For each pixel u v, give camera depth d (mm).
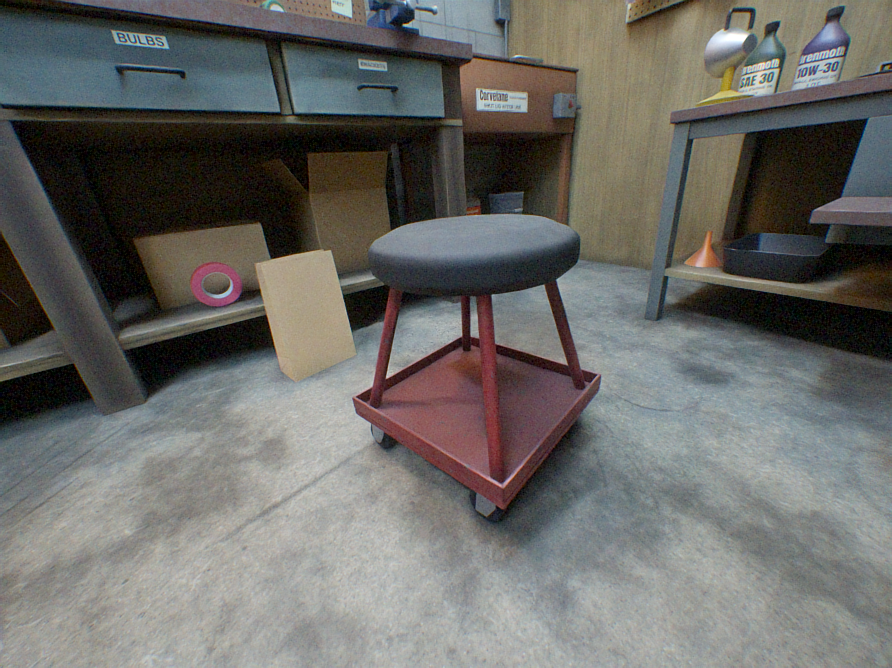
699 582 443
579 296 1447
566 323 613
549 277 443
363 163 1245
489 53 1988
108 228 1202
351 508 583
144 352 1250
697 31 1335
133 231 1288
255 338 1292
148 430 823
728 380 833
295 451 720
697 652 381
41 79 676
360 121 1055
